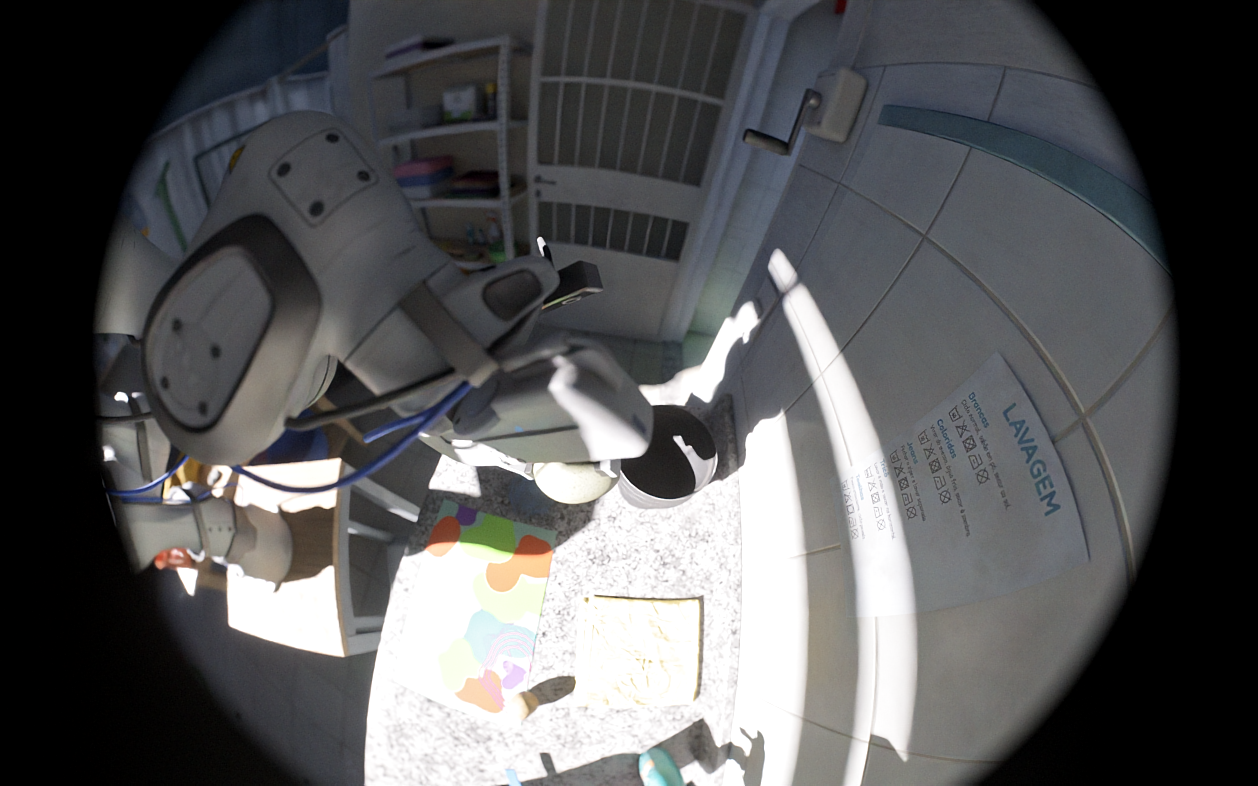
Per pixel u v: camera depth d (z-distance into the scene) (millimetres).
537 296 145
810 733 95
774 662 203
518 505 440
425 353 111
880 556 154
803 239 394
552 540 411
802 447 318
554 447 175
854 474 219
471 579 336
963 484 105
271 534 190
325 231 66
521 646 283
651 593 376
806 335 356
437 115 985
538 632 305
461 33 693
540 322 1985
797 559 257
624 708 236
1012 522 59
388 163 1249
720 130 994
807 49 692
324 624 170
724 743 162
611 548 420
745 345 587
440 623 272
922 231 163
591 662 283
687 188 1233
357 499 956
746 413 506
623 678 271
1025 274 70
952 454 121
